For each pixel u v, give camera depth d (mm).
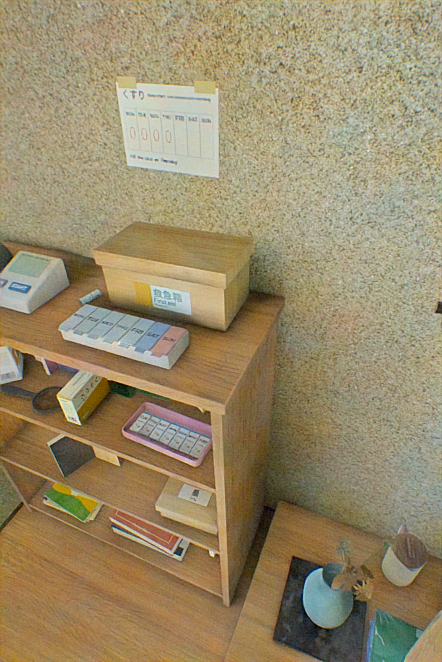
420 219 673
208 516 976
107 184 883
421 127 598
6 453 1201
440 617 733
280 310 819
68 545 1319
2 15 752
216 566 1203
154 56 688
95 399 958
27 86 819
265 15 593
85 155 861
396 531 1205
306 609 1007
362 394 945
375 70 580
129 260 724
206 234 789
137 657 1079
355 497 1187
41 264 840
